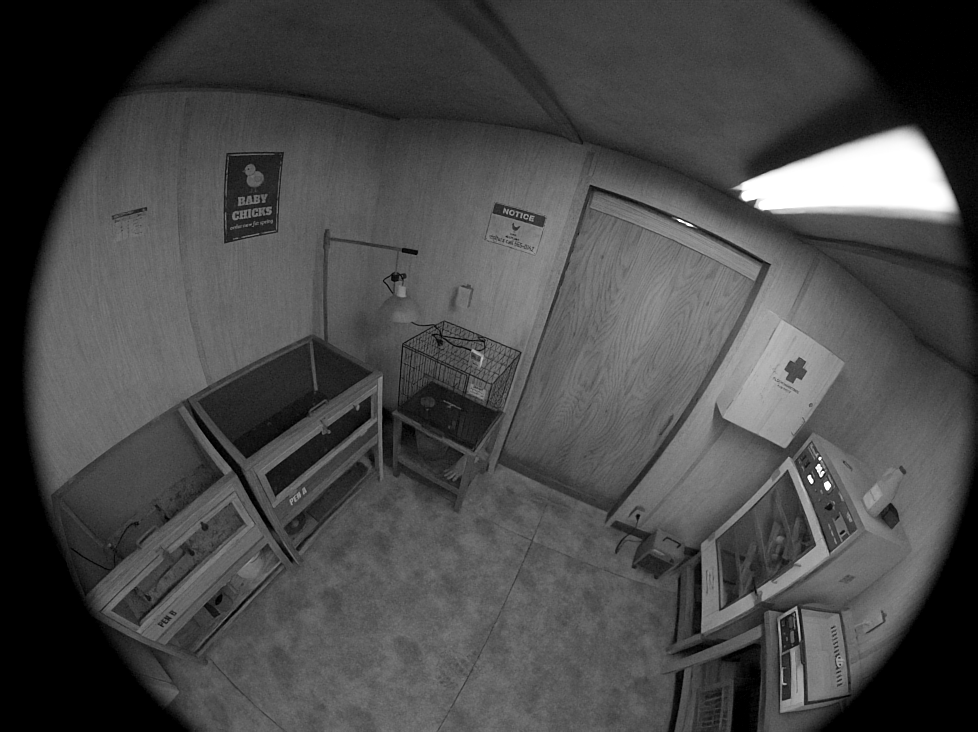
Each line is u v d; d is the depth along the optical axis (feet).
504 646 4.222
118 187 1.287
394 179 5.321
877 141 0.418
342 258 5.599
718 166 2.522
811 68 0.468
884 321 2.808
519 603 5.016
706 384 4.887
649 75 1.338
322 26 1.076
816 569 2.287
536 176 4.457
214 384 3.663
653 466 5.847
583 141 3.937
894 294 2.037
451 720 2.877
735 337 4.303
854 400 3.553
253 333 4.291
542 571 5.710
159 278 2.359
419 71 2.156
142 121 1.123
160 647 1.299
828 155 0.806
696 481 5.619
